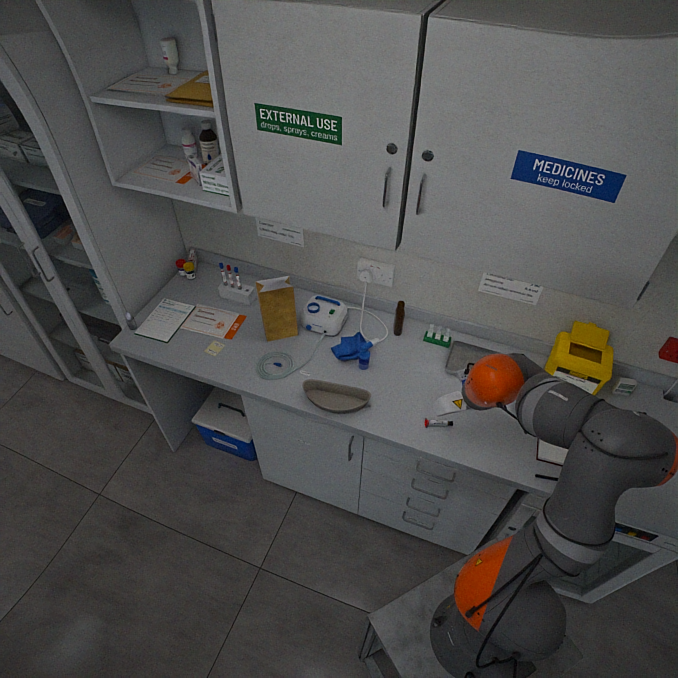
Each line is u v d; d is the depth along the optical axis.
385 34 0.946
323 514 2.285
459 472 1.588
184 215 2.012
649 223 1.022
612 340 1.673
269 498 2.334
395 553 2.168
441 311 1.872
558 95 0.910
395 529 2.243
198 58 1.446
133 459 2.456
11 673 1.838
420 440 1.553
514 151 1.027
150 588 2.025
